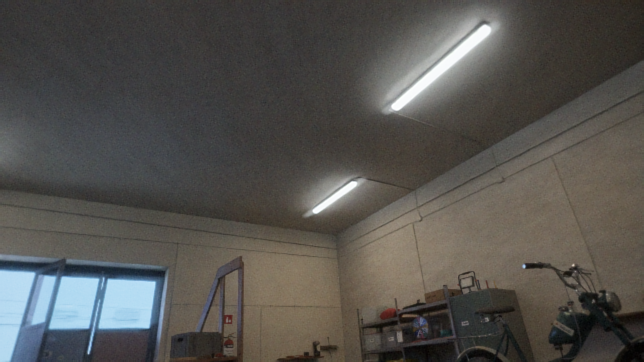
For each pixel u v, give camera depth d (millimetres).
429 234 6041
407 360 5420
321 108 4345
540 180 4651
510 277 4748
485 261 5091
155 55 3494
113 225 6166
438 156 5517
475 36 3424
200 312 6298
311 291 7533
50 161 4999
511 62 3865
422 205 6295
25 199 5691
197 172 5503
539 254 4493
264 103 4203
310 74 3840
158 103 4095
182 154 5042
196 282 6465
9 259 5497
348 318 7450
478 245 5230
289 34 3372
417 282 6069
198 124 4474
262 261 7256
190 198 6271
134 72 3668
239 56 3567
